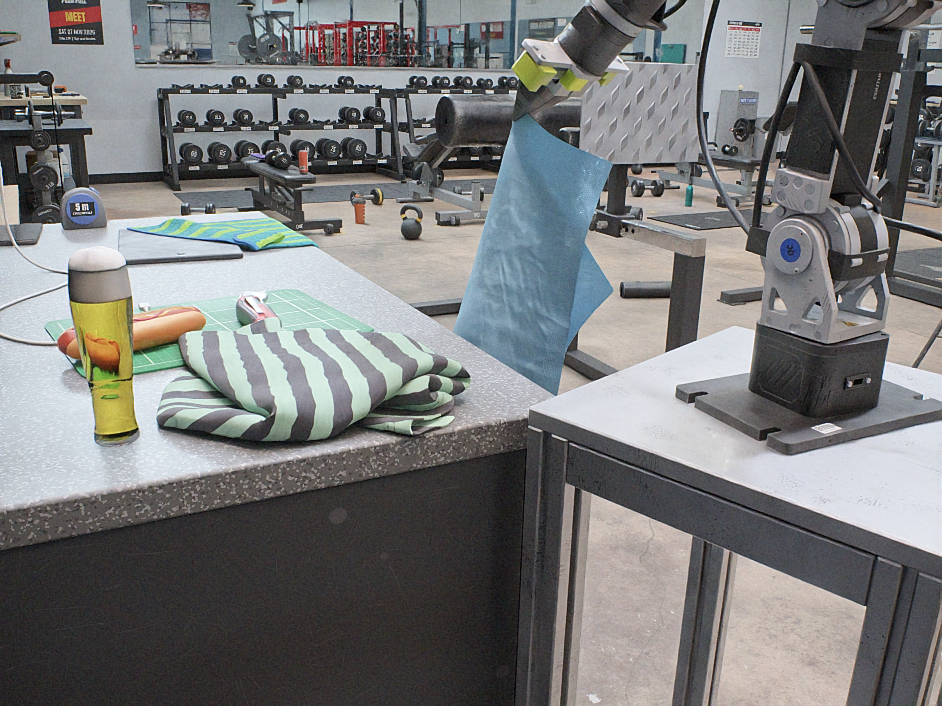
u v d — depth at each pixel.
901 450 0.621
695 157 3.157
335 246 5.823
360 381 0.693
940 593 0.491
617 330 4.105
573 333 0.900
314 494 0.665
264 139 9.120
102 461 0.628
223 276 1.171
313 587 0.689
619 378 0.754
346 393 0.679
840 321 0.666
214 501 0.625
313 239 6.037
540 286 0.901
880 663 0.526
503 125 3.649
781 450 0.612
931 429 0.659
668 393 0.722
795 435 0.621
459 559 0.747
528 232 0.894
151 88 8.477
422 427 0.695
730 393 0.699
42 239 1.388
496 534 0.758
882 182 4.806
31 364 0.822
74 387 0.767
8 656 0.592
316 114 9.291
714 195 8.605
